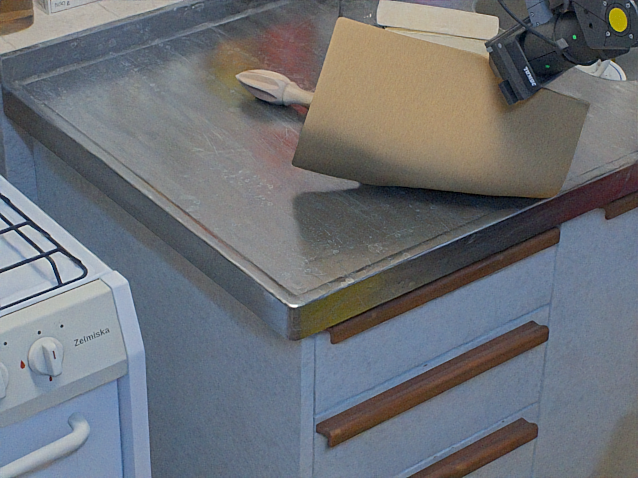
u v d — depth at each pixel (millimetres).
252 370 1893
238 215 1850
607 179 1943
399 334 1882
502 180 1845
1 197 1893
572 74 2158
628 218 2070
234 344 1907
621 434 2301
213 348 1953
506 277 1963
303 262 1773
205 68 2151
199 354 1988
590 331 2133
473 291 1934
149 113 2045
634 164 1964
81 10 2195
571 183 1917
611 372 2211
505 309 1991
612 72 2386
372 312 1788
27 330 1710
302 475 1887
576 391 2177
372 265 1765
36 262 1809
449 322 1932
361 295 1753
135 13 2192
